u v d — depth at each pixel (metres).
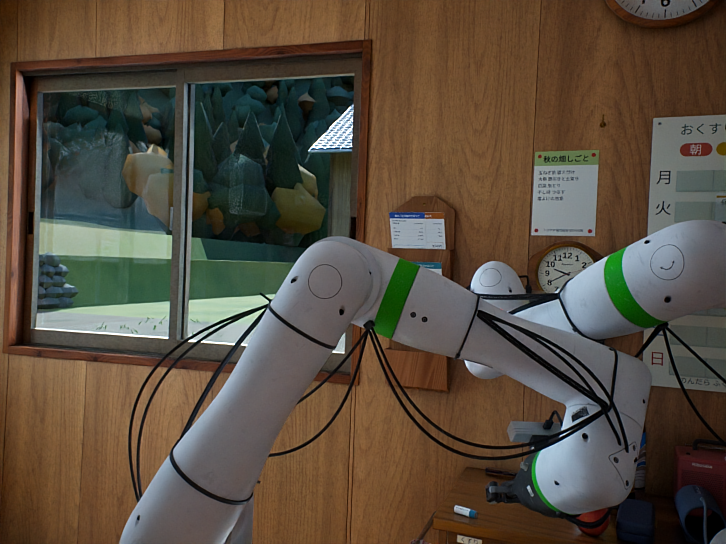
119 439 2.177
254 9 2.032
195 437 0.885
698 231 0.946
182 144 2.139
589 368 1.000
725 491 1.492
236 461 0.871
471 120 1.818
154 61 2.137
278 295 0.887
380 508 1.894
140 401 2.154
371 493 1.902
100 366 2.204
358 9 1.925
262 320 0.893
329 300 0.857
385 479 1.889
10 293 2.316
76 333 2.300
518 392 1.773
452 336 1.020
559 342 1.017
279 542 1.993
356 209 1.948
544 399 1.752
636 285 0.998
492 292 1.336
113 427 2.185
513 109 1.783
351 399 1.927
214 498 0.865
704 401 1.636
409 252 1.815
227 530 0.900
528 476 1.070
